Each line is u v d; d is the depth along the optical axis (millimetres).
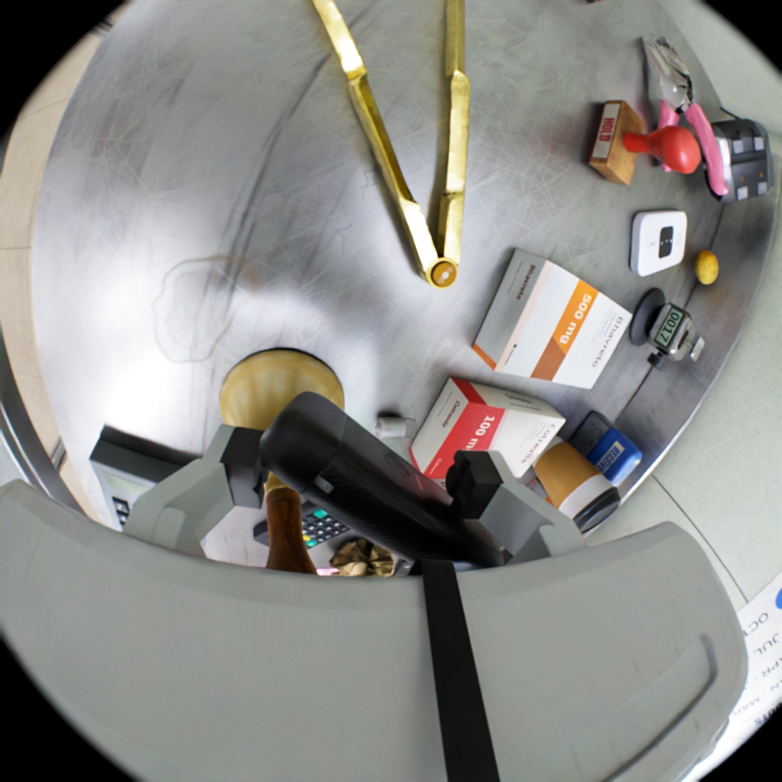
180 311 125
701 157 151
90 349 107
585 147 137
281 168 106
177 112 65
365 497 69
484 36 80
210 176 94
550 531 67
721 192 109
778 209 122
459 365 211
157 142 70
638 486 335
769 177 90
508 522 82
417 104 104
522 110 115
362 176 121
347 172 118
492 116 116
